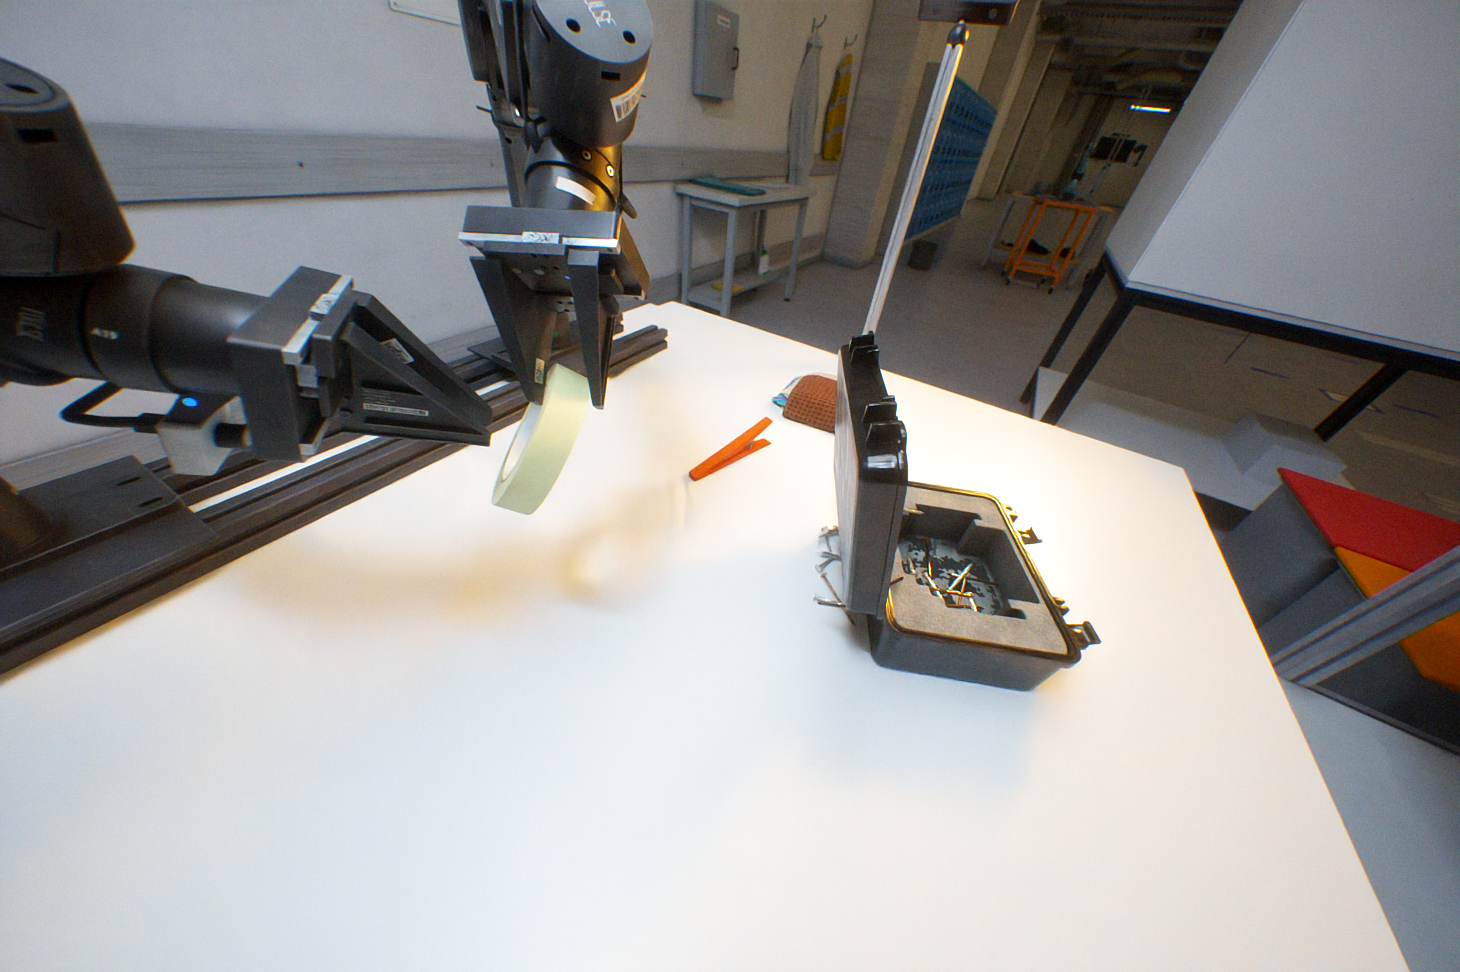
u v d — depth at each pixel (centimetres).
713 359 88.9
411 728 33.1
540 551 47.1
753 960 26.0
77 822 27.2
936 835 31.7
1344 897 31.6
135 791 28.6
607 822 30.1
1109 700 41.3
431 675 36.2
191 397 23.4
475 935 25.5
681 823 30.6
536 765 32.2
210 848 27.0
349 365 25.8
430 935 25.3
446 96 150.1
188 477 45.5
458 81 151.3
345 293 26.3
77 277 19.4
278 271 132.6
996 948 27.5
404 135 144.8
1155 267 139.8
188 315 20.9
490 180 170.5
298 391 22.5
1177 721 40.5
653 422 68.8
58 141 16.5
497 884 27.2
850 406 33.6
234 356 19.8
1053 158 1885.0
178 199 111.0
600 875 28.1
